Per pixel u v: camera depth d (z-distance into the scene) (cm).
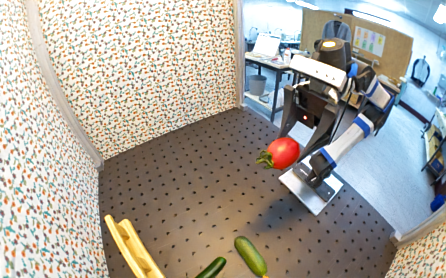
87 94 51.6
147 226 48.0
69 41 34.5
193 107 86.7
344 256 33.7
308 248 39.0
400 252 23.8
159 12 48.5
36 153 25.3
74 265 21.8
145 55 57.3
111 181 62.8
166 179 63.3
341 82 16.6
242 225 47.8
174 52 63.3
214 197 56.4
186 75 73.4
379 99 29.6
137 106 69.0
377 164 145.3
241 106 97.3
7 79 12.7
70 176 40.9
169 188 60.0
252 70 402.3
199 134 83.7
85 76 47.1
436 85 129.7
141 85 64.3
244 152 72.1
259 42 199.7
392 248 28.0
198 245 43.5
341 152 41.8
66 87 43.8
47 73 33.3
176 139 82.0
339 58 20.1
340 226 41.8
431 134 124.4
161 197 57.0
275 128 84.2
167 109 78.9
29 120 23.8
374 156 155.5
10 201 11.0
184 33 59.9
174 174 65.1
